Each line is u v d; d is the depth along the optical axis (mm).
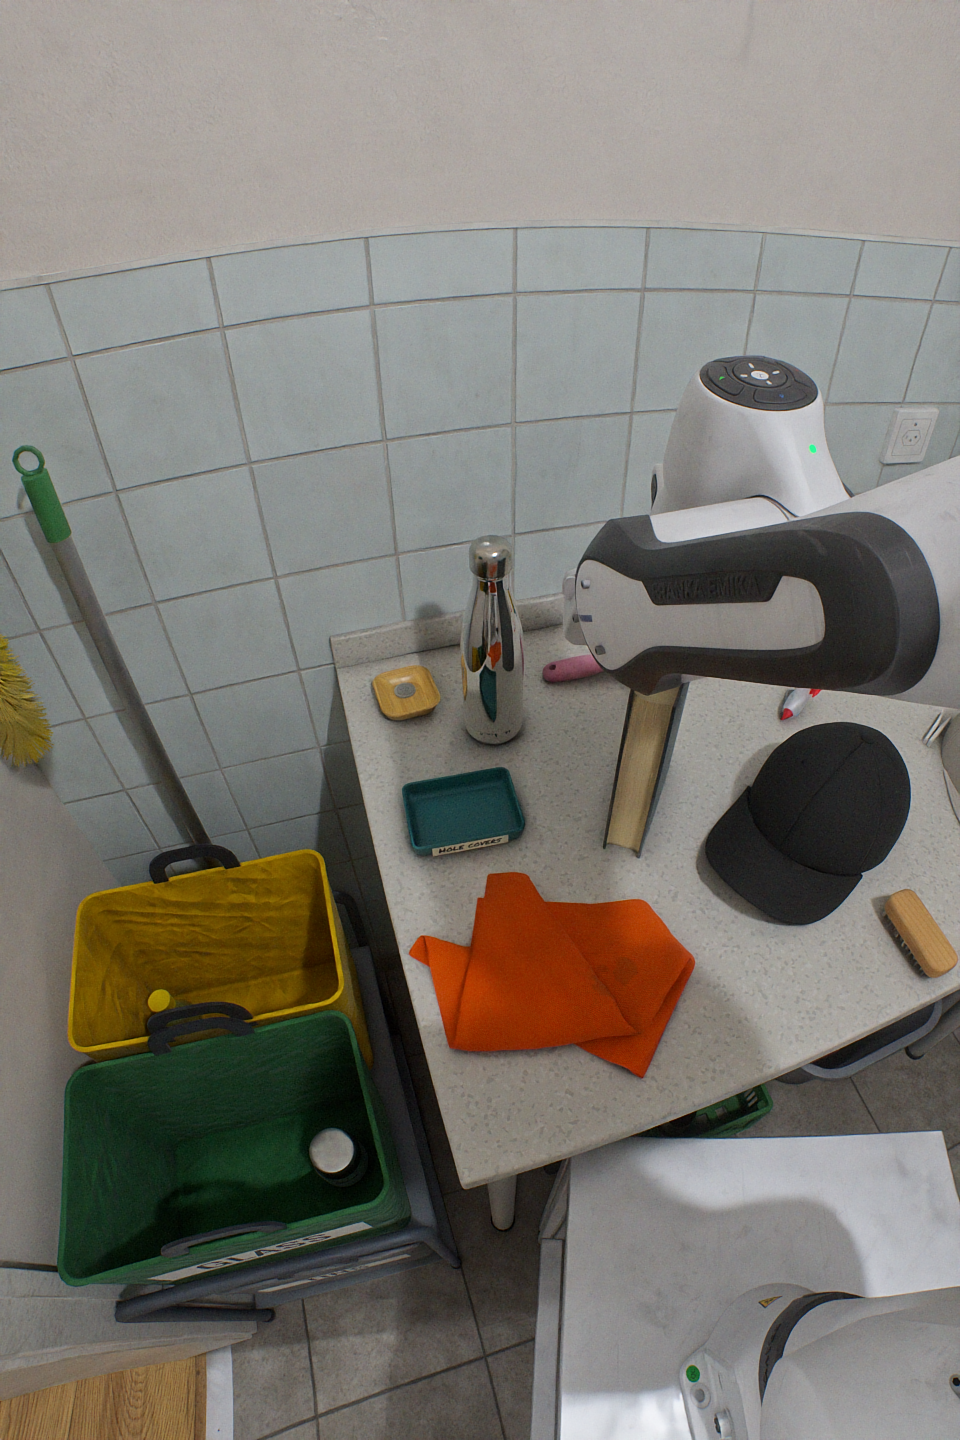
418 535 856
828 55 584
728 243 695
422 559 881
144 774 977
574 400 789
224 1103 836
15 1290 538
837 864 675
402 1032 1483
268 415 695
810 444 361
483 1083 577
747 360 380
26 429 615
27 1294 550
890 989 627
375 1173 876
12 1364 534
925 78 621
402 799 793
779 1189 590
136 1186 733
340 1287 1075
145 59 460
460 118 547
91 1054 710
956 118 656
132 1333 697
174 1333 787
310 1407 990
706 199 656
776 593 243
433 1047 599
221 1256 626
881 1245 548
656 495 515
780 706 900
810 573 222
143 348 605
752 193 661
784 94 598
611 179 620
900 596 195
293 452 733
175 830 1076
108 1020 812
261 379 666
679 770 824
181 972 1006
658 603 320
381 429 746
